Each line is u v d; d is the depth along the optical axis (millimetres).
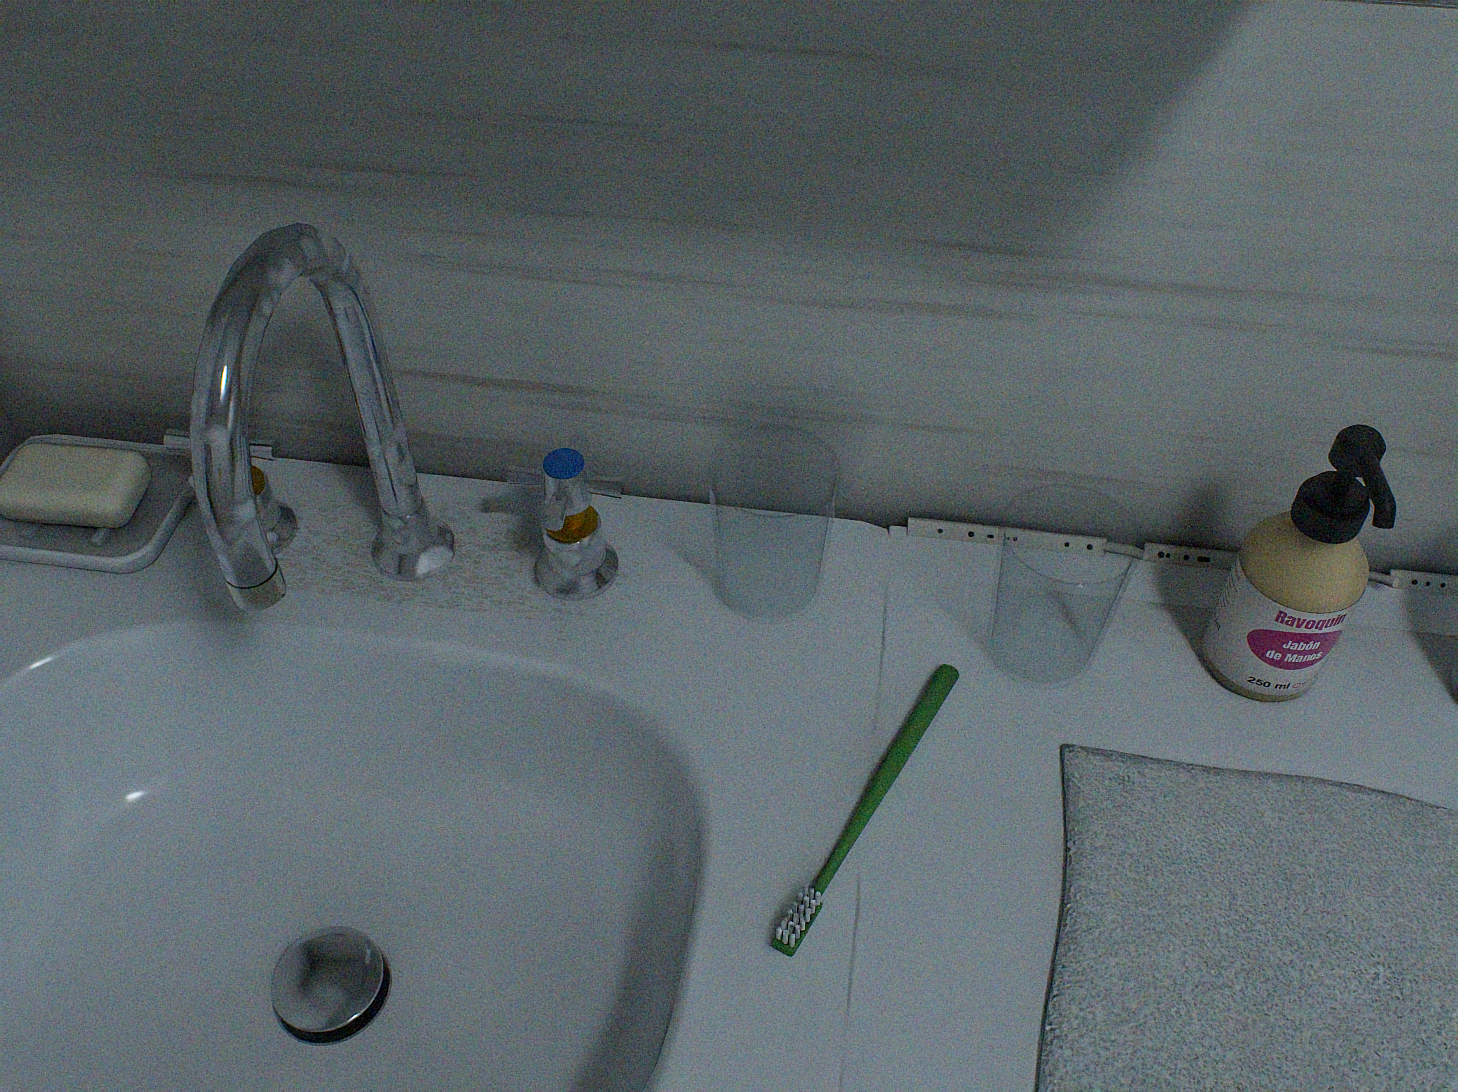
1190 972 612
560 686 743
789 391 753
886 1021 601
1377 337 668
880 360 727
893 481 792
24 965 733
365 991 726
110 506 780
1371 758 696
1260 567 668
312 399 816
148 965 748
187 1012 733
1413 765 693
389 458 727
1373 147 596
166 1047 719
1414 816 666
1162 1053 586
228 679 786
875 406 751
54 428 873
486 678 756
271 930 767
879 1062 589
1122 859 650
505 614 764
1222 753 698
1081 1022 595
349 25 629
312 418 829
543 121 651
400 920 771
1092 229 648
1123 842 657
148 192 719
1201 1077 580
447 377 785
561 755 780
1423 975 611
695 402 770
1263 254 643
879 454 778
